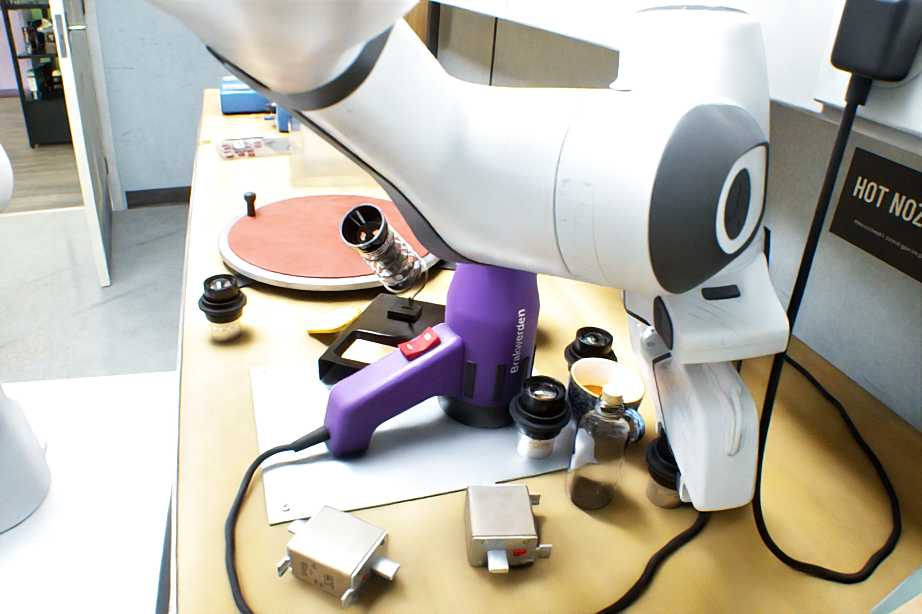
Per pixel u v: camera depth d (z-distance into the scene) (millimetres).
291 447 494
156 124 3121
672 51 292
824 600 416
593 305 768
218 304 614
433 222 332
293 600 394
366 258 614
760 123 325
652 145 256
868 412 615
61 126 4193
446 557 435
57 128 4189
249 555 421
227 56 184
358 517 460
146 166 3208
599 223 272
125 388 810
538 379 520
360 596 398
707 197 258
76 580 554
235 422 538
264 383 585
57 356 2091
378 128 265
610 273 289
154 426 752
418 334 630
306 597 397
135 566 577
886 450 564
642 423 506
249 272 728
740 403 337
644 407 601
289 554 401
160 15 2869
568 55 1196
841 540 465
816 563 444
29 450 629
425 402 580
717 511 488
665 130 256
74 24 2329
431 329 520
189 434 519
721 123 266
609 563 439
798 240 738
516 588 417
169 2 128
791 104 365
